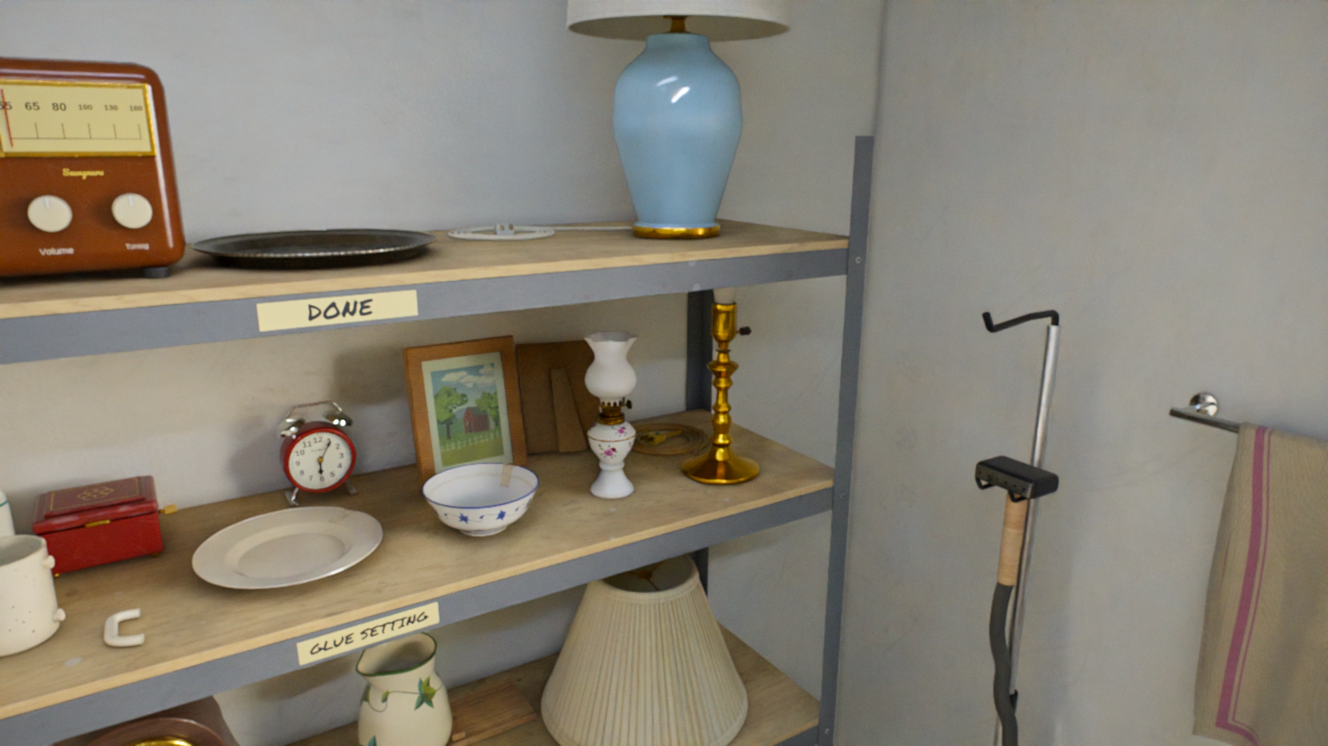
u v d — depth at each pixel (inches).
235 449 47.04
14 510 42.13
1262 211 45.59
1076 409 56.21
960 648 67.32
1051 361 51.96
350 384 49.64
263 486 48.28
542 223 53.90
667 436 56.87
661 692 50.64
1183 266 49.35
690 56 43.52
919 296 66.05
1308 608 42.60
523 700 55.68
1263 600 45.49
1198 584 51.06
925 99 63.09
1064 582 58.70
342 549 41.04
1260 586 45.51
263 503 46.72
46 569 33.68
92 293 29.42
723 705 52.87
